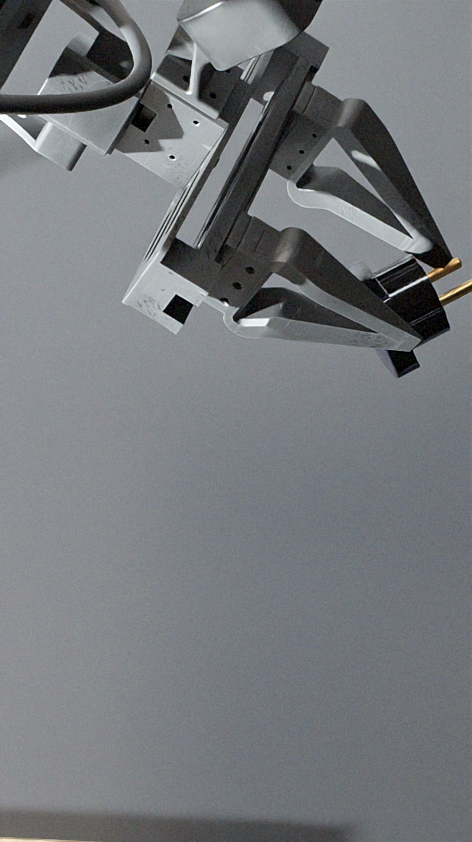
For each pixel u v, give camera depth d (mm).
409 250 739
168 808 700
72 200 946
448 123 998
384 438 835
